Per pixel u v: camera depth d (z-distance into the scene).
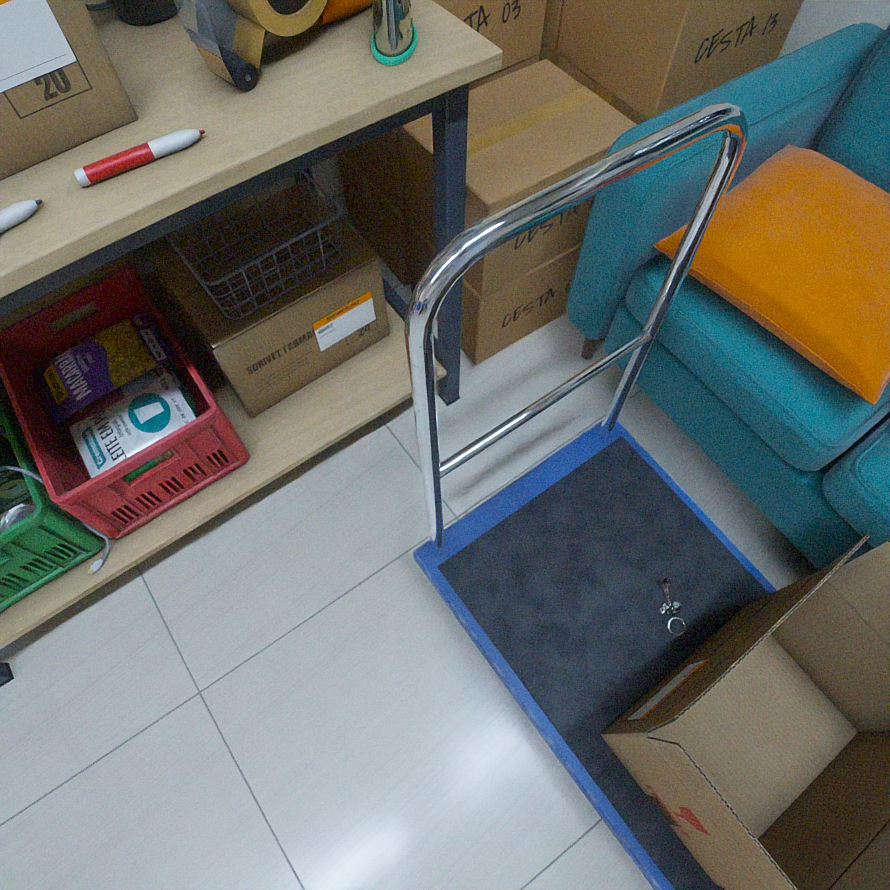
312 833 0.990
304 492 1.275
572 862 0.972
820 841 0.720
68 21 0.501
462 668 1.115
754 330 0.934
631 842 0.847
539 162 1.045
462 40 0.670
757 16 1.030
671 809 0.791
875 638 0.762
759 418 0.938
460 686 1.101
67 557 1.013
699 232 0.691
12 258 0.517
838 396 0.887
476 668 1.116
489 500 1.091
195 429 0.962
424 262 1.347
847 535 0.946
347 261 1.058
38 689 1.088
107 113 0.581
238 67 0.601
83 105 0.561
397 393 1.212
